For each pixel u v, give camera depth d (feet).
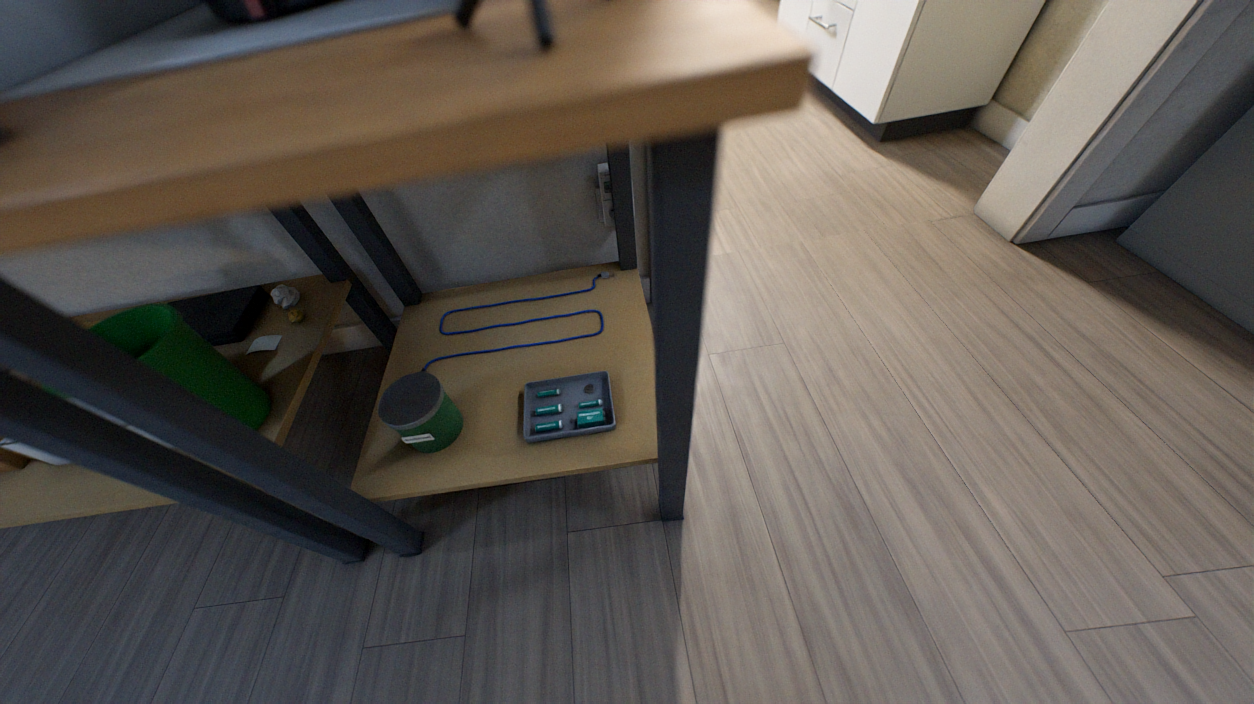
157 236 2.924
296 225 2.612
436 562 2.631
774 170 4.906
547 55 0.745
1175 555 2.151
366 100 0.725
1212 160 2.905
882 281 3.595
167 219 0.704
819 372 3.116
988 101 4.654
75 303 3.302
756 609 2.250
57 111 0.987
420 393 2.212
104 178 0.658
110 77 1.120
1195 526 2.216
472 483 2.218
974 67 4.367
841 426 2.829
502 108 0.621
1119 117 2.824
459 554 2.642
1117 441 2.533
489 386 2.614
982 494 2.451
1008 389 2.833
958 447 2.638
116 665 2.508
